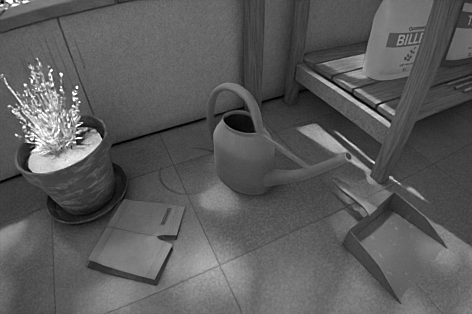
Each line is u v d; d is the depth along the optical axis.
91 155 0.673
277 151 0.980
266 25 1.006
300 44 1.015
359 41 1.244
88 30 0.773
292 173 0.712
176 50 0.926
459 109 1.147
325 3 1.047
